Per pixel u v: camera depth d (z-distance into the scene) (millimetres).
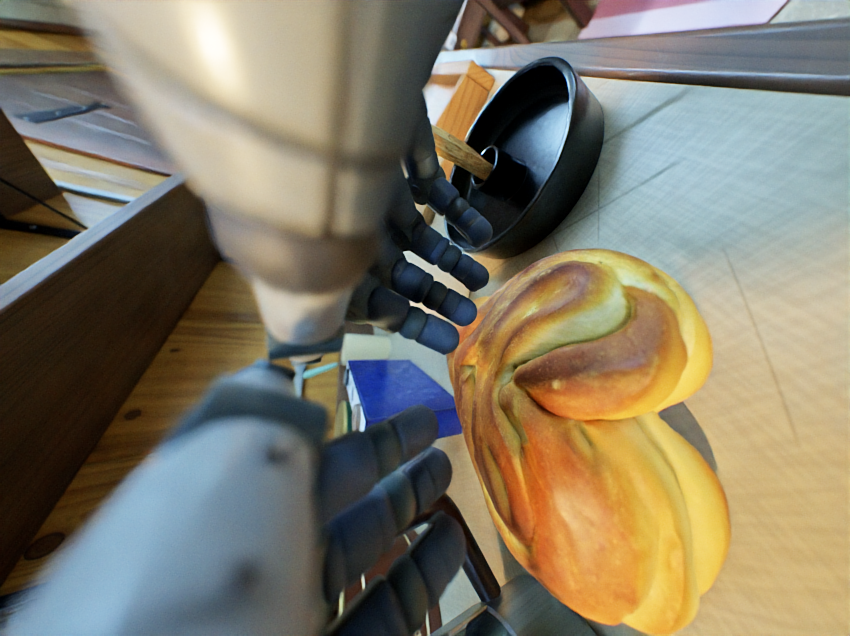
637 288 76
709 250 80
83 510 246
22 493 209
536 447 80
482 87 214
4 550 201
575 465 71
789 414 63
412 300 94
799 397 62
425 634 182
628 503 65
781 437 64
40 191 444
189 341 396
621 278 80
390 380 233
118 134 692
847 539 55
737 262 74
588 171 117
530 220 125
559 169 108
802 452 61
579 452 73
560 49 148
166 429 313
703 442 77
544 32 1286
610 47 119
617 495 65
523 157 157
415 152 80
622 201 106
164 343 378
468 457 185
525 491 84
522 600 103
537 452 79
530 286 104
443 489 70
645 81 105
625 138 108
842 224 60
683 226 87
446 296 93
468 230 94
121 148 656
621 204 107
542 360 86
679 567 60
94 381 264
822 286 61
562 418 83
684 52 92
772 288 68
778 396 65
